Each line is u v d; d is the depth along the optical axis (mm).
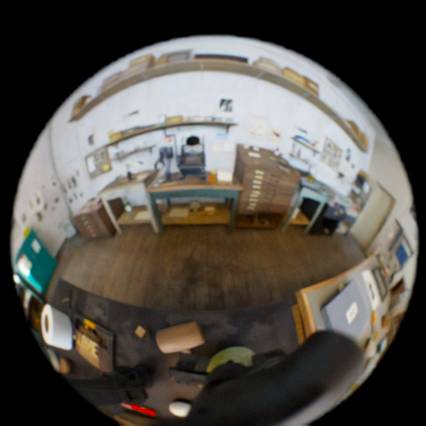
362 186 1086
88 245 1443
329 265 1403
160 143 1238
